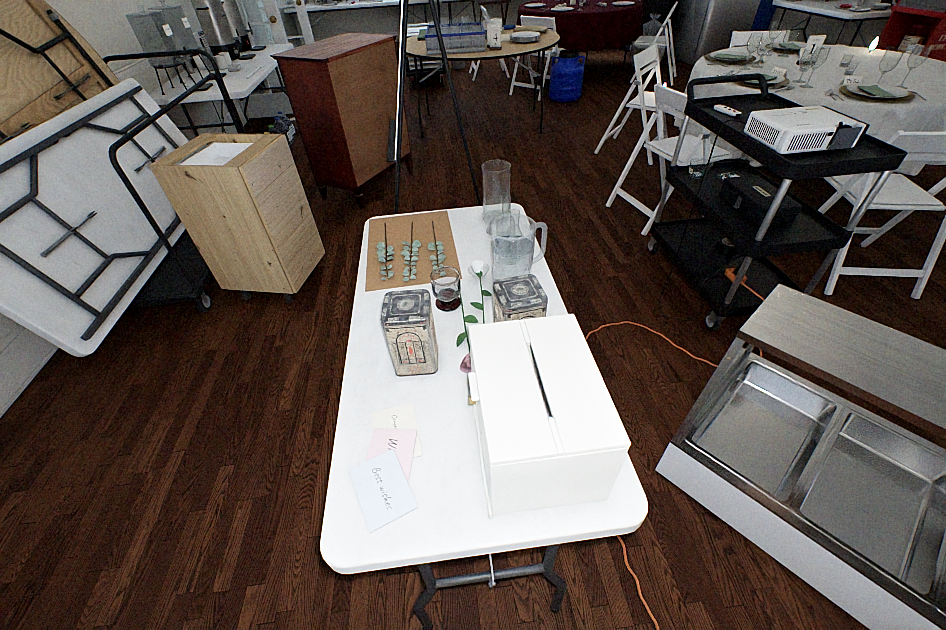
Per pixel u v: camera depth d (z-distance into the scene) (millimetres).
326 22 7340
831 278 2200
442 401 956
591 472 690
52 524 1530
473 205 3143
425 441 883
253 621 1283
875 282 2294
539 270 1301
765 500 1263
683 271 2200
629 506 766
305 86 2680
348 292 2445
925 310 2120
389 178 3557
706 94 2685
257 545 1444
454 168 3645
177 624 1286
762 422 1564
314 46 2776
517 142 4014
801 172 1474
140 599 1340
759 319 1225
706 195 2061
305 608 1301
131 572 1400
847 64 2690
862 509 1323
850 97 2272
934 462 1350
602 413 679
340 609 1295
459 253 1389
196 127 2949
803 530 1197
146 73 3195
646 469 1578
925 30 3982
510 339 810
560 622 1245
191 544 1456
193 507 1552
